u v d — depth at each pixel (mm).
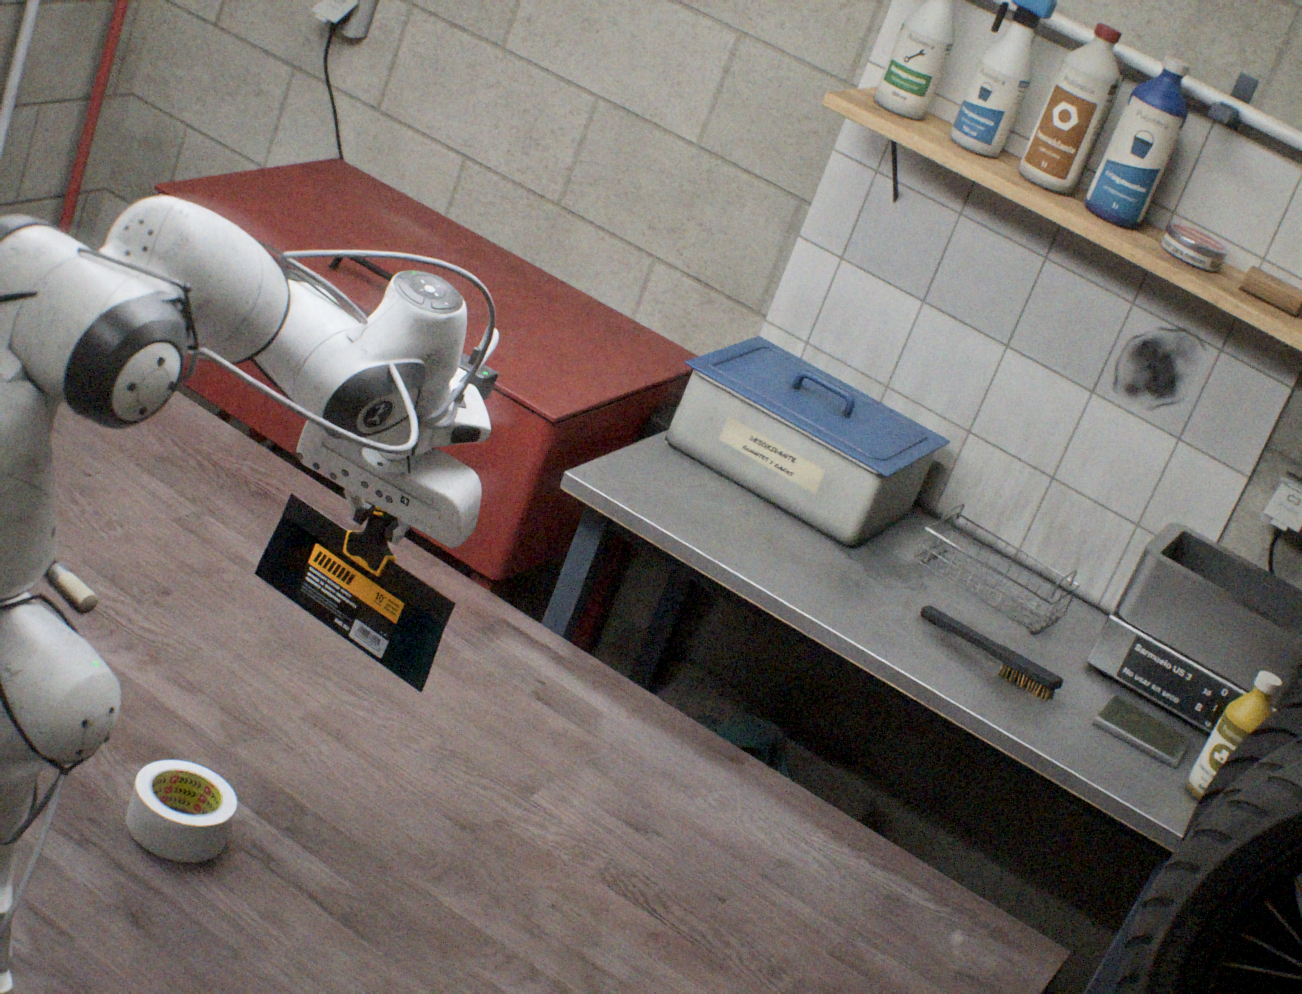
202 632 2527
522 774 2503
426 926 2176
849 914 2475
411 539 3792
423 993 2076
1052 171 2940
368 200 3511
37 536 1622
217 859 2148
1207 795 2130
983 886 3381
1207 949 1915
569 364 3167
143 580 2583
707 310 3409
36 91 3658
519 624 2828
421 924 2176
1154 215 3015
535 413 2989
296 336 1924
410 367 1937
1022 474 3199
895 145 3076
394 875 2235
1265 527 3036
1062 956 2549
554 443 3009
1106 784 2673
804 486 3065
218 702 2406
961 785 3364
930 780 3389
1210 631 2868
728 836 2539
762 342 3302
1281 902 2312
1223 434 3032
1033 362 3153
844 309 3285
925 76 3015
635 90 3389
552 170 3494
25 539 1611
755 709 3520
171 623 2519
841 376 3312
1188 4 2930
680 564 2948
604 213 3463
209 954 2009
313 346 1916
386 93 3622
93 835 2105
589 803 2498
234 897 2102
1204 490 3063
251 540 2771
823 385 3144
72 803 2139
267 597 2656
